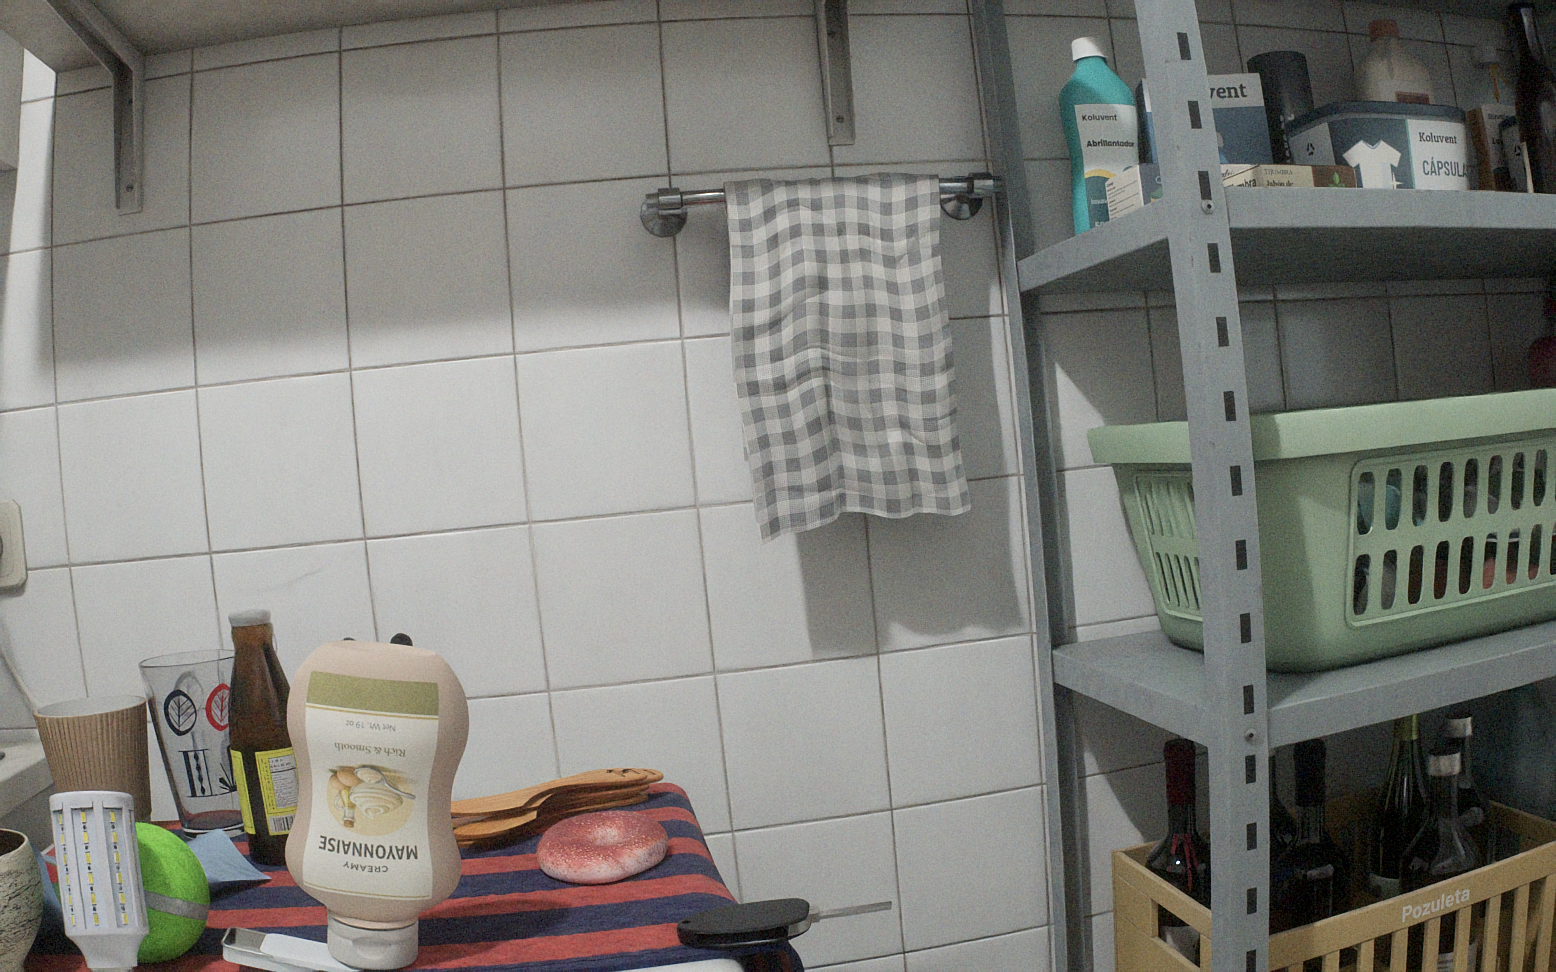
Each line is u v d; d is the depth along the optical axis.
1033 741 1.213
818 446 1.082
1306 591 0.903
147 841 0.620
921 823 1.190
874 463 1.097
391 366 1.098
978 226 1.203
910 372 1.104
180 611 1.055
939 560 1.194
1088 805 1.224
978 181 1.127
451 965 0.640
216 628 1.062
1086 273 1.041
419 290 1.101
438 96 1.103
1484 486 0.922
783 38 1.167
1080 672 1.100
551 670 1.124
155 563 1.050
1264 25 1.271
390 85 1.094
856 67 1.180
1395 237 0.916
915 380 1.103
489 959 0.649
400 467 1.098
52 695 1.026
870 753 1.181
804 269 1.086
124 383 1.044
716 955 0.649
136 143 1.024
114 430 1.042
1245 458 0.830
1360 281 1.263
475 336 1.111
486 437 1.113
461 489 1.109
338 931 0.620
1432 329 1.309
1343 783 1.285
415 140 1.099
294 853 0.617
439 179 1.104
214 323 1.062
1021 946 1.211
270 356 1.074
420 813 0.633
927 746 1.192
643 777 0.963
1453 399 0.888
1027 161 1.214
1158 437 0.997
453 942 0.676
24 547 1.019
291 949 0.621
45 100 1.023
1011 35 1.211
